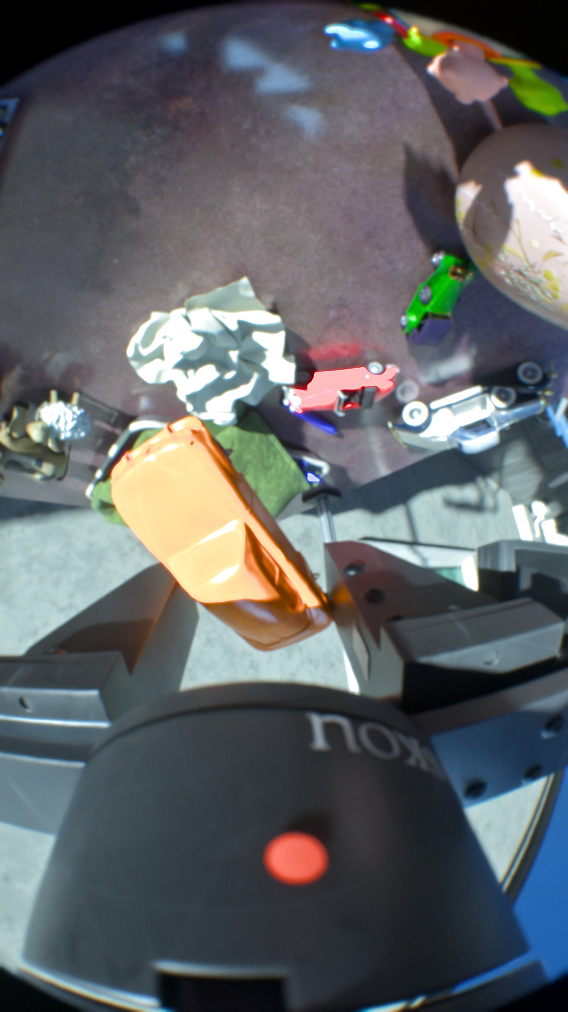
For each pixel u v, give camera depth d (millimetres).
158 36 56
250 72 100
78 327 266
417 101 119
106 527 768
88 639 83
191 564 109
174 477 99
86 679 57
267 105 125
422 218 215
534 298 170
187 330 266
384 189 191
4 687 53
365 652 83
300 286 276
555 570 113
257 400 389
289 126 141
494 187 134
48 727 54
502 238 153
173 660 100
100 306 253
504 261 165
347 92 117
